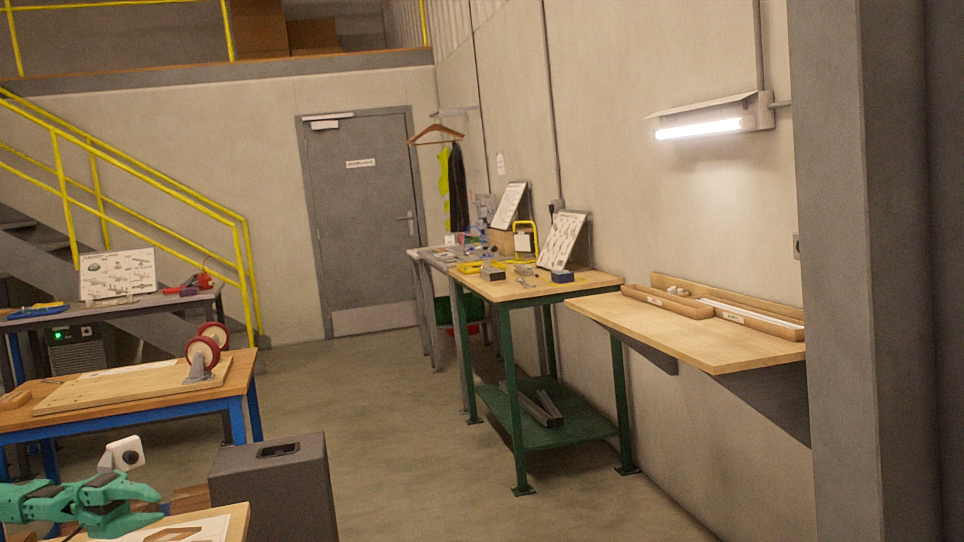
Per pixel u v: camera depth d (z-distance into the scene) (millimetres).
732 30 2432
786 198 2273
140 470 4476
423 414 4913
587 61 3646
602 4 3388
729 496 2862
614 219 3580
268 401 5617
